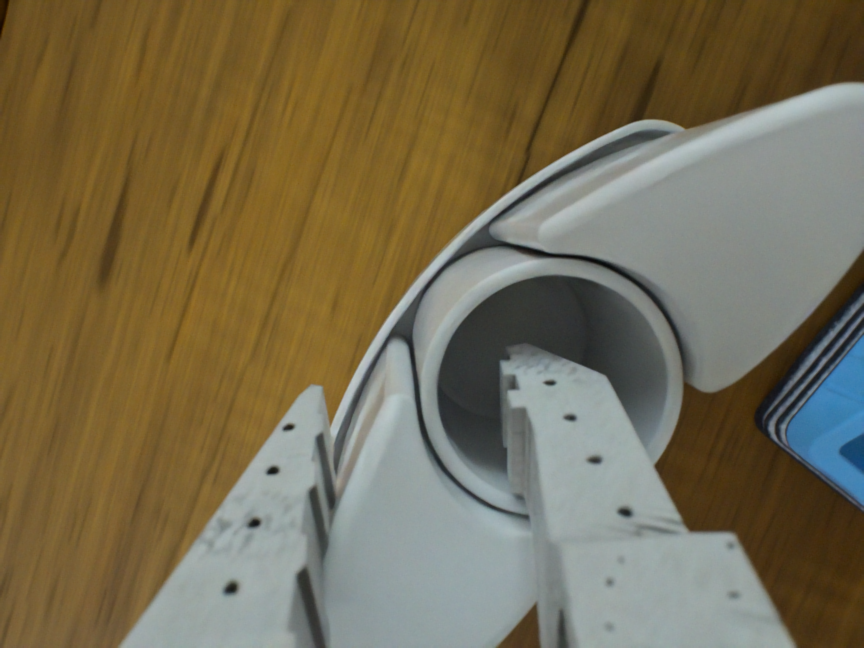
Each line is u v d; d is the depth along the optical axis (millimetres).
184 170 161
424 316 134
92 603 175
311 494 89
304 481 90
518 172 164
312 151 161
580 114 163
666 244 96
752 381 175
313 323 167
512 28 159
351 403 165
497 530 105
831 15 162
